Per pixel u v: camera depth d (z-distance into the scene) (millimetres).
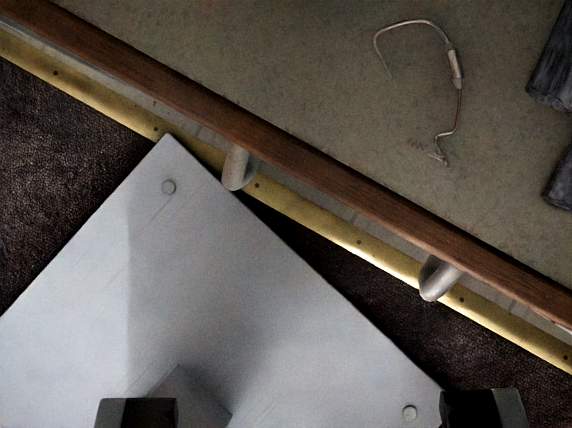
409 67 559
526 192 559
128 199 1475
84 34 572
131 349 1488
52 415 1504
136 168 1471
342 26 561
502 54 555
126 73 572
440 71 558
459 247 563
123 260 1481
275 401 1477
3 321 1501
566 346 1452
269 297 1468
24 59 1486
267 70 566
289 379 1473
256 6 564
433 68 558
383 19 559
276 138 567
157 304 1481
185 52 568
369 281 1472
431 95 559
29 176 1501
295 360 1471
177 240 1473
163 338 1484
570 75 546
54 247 1505
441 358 1471
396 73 560
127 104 1479
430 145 561
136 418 213
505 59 555
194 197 1467
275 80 566
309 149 567
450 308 1465
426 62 559
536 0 552
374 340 1460
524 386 1464
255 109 567
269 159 569
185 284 1476
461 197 562
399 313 1471
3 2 575
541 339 1454
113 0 570
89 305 1489
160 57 570
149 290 1481
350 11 560
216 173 1476
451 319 1466
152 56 570
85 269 1486
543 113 555
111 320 1488
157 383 1489
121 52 571
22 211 1505
